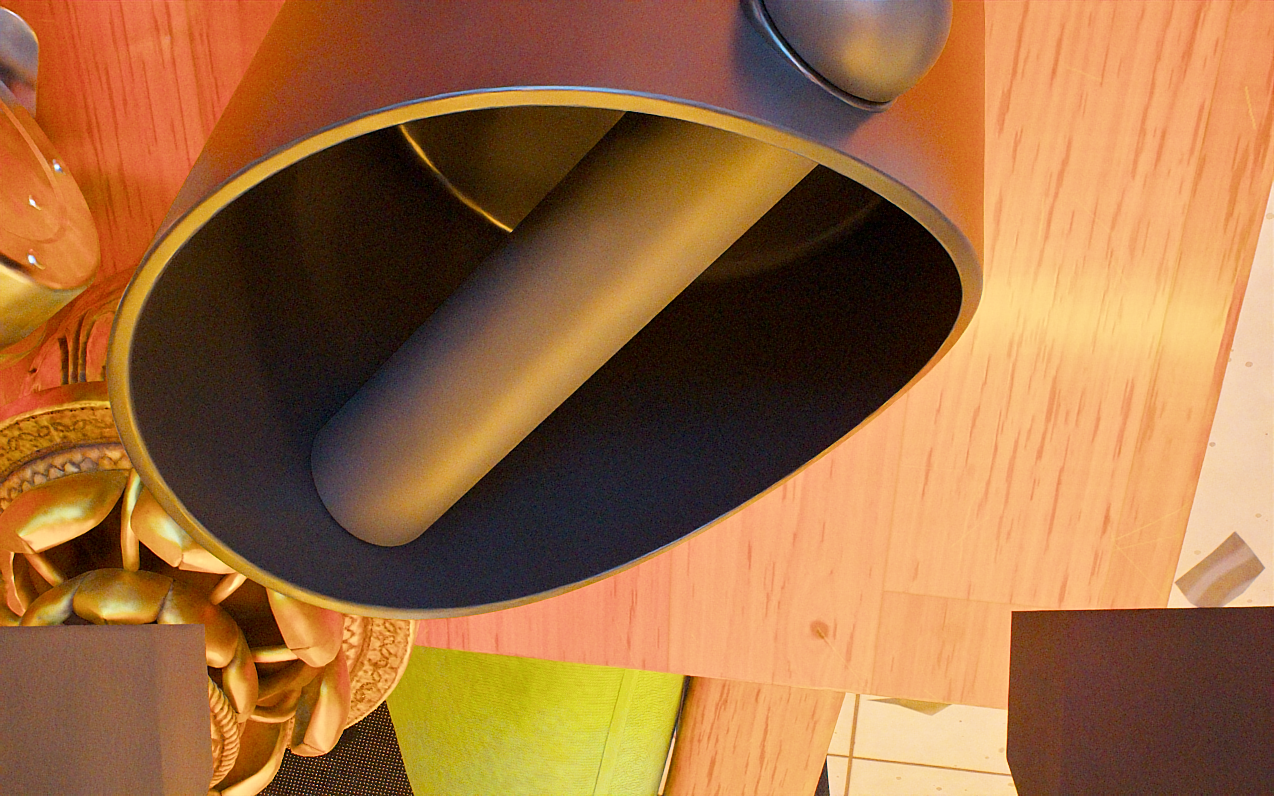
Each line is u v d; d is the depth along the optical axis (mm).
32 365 409
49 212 362
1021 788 132
